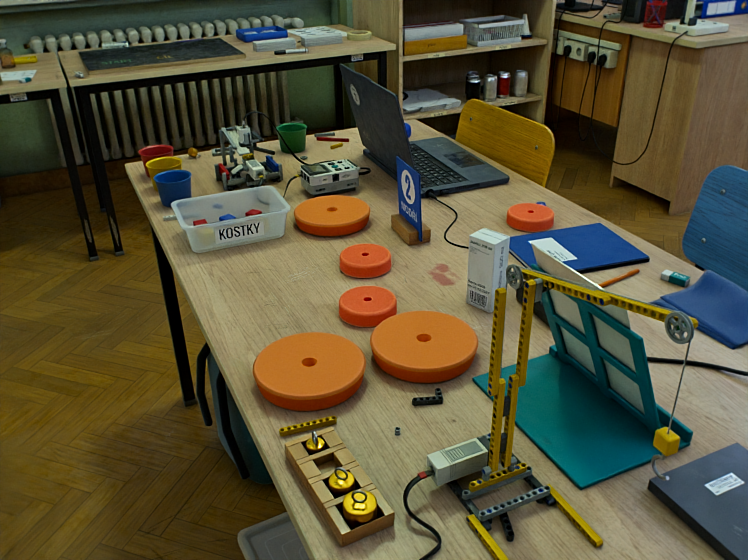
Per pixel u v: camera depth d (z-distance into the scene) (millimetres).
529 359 966
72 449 1888
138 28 3424
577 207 1432
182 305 2537
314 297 1136
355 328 1053
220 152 1760
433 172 1586
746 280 1291
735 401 888
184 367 1976
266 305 1117
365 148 1785
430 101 3399
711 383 921
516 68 3682
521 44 3356
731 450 789
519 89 3504
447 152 1701
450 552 695
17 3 3016
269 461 812
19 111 3362
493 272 1048
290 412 887
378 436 844
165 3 3426
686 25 2888
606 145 3996
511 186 1539
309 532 720
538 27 3451
